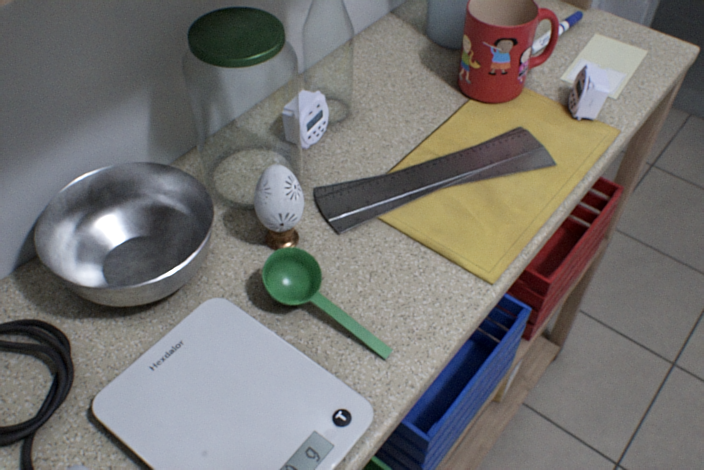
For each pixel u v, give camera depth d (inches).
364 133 37.37
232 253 31.68
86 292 26.99
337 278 30.89
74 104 29.11
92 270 30.26
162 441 24.98
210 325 28.26
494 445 63.47
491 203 34.01
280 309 29.72
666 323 72.78
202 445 24.92
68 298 29.83
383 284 30.73
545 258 53.61
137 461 25.21
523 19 38.34
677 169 88.34
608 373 68.69
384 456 41.81
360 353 28.39
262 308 29.73
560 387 67.53
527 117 38.42
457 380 46.47
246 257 31.55
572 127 37.93
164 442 24.96
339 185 34.48
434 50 42.62
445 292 30.53
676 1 115.07
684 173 87.89
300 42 39.47
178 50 32.31
